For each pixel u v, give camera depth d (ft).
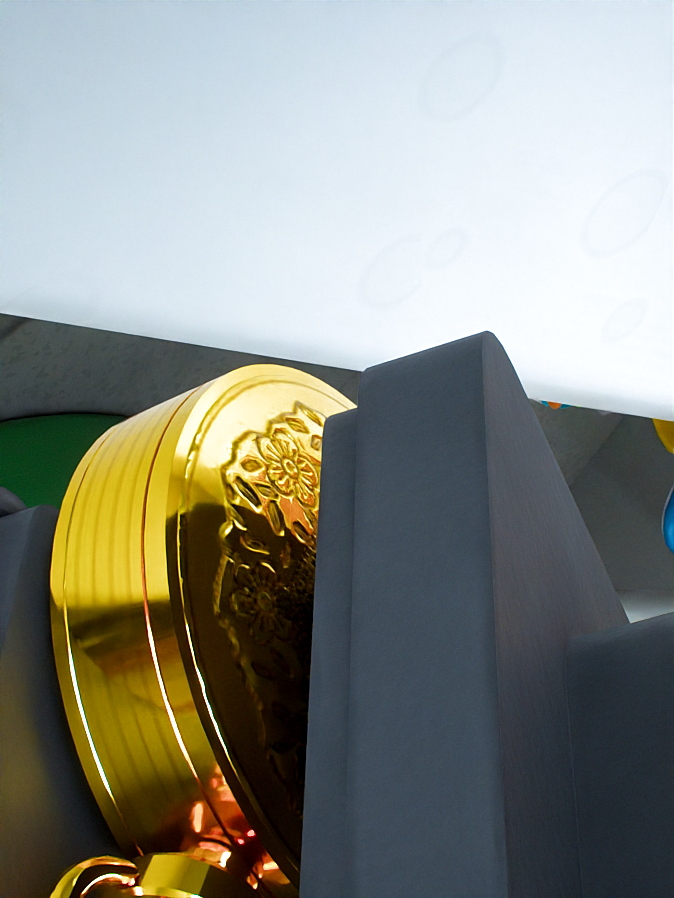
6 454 1.436
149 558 0.249
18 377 1.458
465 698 0.204
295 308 0.415
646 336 0.502
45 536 0.268
